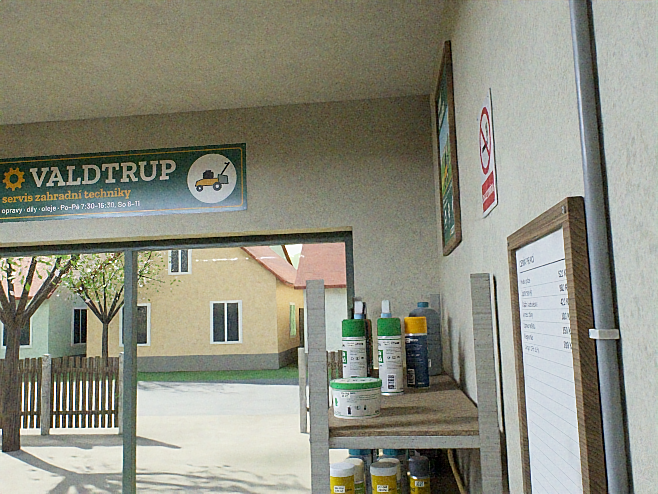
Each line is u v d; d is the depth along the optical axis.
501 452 1.063
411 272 2.344
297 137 2.459
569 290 0.553
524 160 0.785
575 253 0.543
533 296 0.728
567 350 0.593
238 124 2.495
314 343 1.060
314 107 2.465
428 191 2.372
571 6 0.515
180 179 2.493
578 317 0.536
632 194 0.440
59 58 1.980
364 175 2.409
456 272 1.688
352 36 1.889
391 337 1.483
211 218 2.463
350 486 1.103
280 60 2.050
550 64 0.642
